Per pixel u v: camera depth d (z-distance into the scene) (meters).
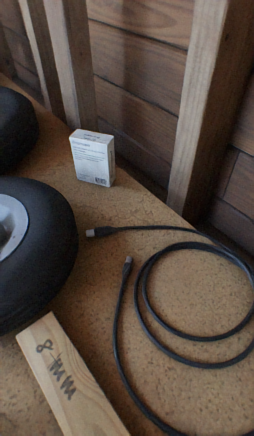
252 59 0.375
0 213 0.366
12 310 0.272
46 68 0.771
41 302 0.297
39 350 0.273
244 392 0.265
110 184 0.479
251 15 0.321
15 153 0.489
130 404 0.259
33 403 0.260
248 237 0.550
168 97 0.549
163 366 0.281
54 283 0.304
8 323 0.275
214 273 0.358
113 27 0.596
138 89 0.613
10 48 1.175
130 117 0.689
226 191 0.541
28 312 0.289
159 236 0.403
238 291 0.340
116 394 0.265
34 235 0.319
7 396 0.264
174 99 0.538
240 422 0.250
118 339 0.301
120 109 0.709
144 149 0.709
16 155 0.491
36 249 0.304
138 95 0.623
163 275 0.357
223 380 0.272
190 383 0.271
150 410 0.256
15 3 0.926
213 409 0.256
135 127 0.692
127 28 0.552
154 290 0.342
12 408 0.258
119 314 0.320
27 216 0.344
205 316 0.318
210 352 0.291
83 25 0.466
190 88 0.376
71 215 0.364
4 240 0.343
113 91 0.696
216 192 0.564
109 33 0.604
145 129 0.662
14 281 0.279
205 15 0.311
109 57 0.644
